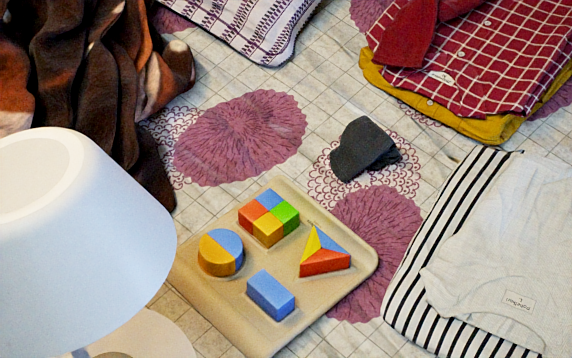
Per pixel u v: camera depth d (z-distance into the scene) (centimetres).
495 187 117.5
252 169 125.6
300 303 112.7
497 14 135.0
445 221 117.3
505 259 113.2
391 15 133.8
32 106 115.7
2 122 114.5
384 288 115.3
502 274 112.2
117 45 127.1
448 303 109.8
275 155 126.8
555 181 118.4
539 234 114.9
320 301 112.9
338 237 118.1
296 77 134.0
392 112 130.2
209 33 139.4
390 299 111.1
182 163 126.6
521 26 133.1
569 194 117.4
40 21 126.1
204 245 114.4
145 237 83.3
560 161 124.9
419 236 115.9
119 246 80.9
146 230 83.7
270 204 118.2
